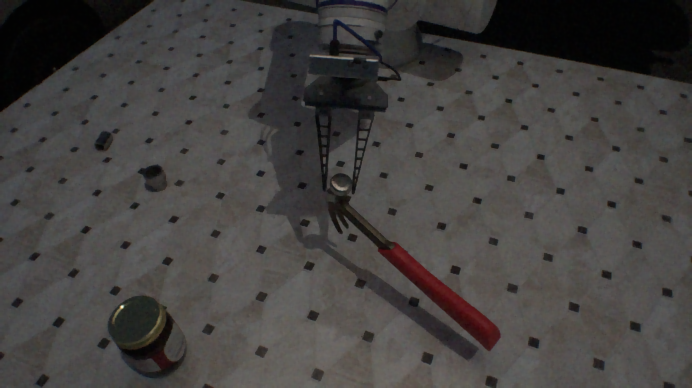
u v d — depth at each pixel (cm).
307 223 90.1
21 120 113.8
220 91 118.7
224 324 76.9
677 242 84.6
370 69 59.8
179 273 83.6
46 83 123.8
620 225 87.6
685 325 74.2
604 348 72.2
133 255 86.4
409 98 114.5
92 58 131.0
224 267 84.1
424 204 92.3
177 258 85.7
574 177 95.9
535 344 73.0
